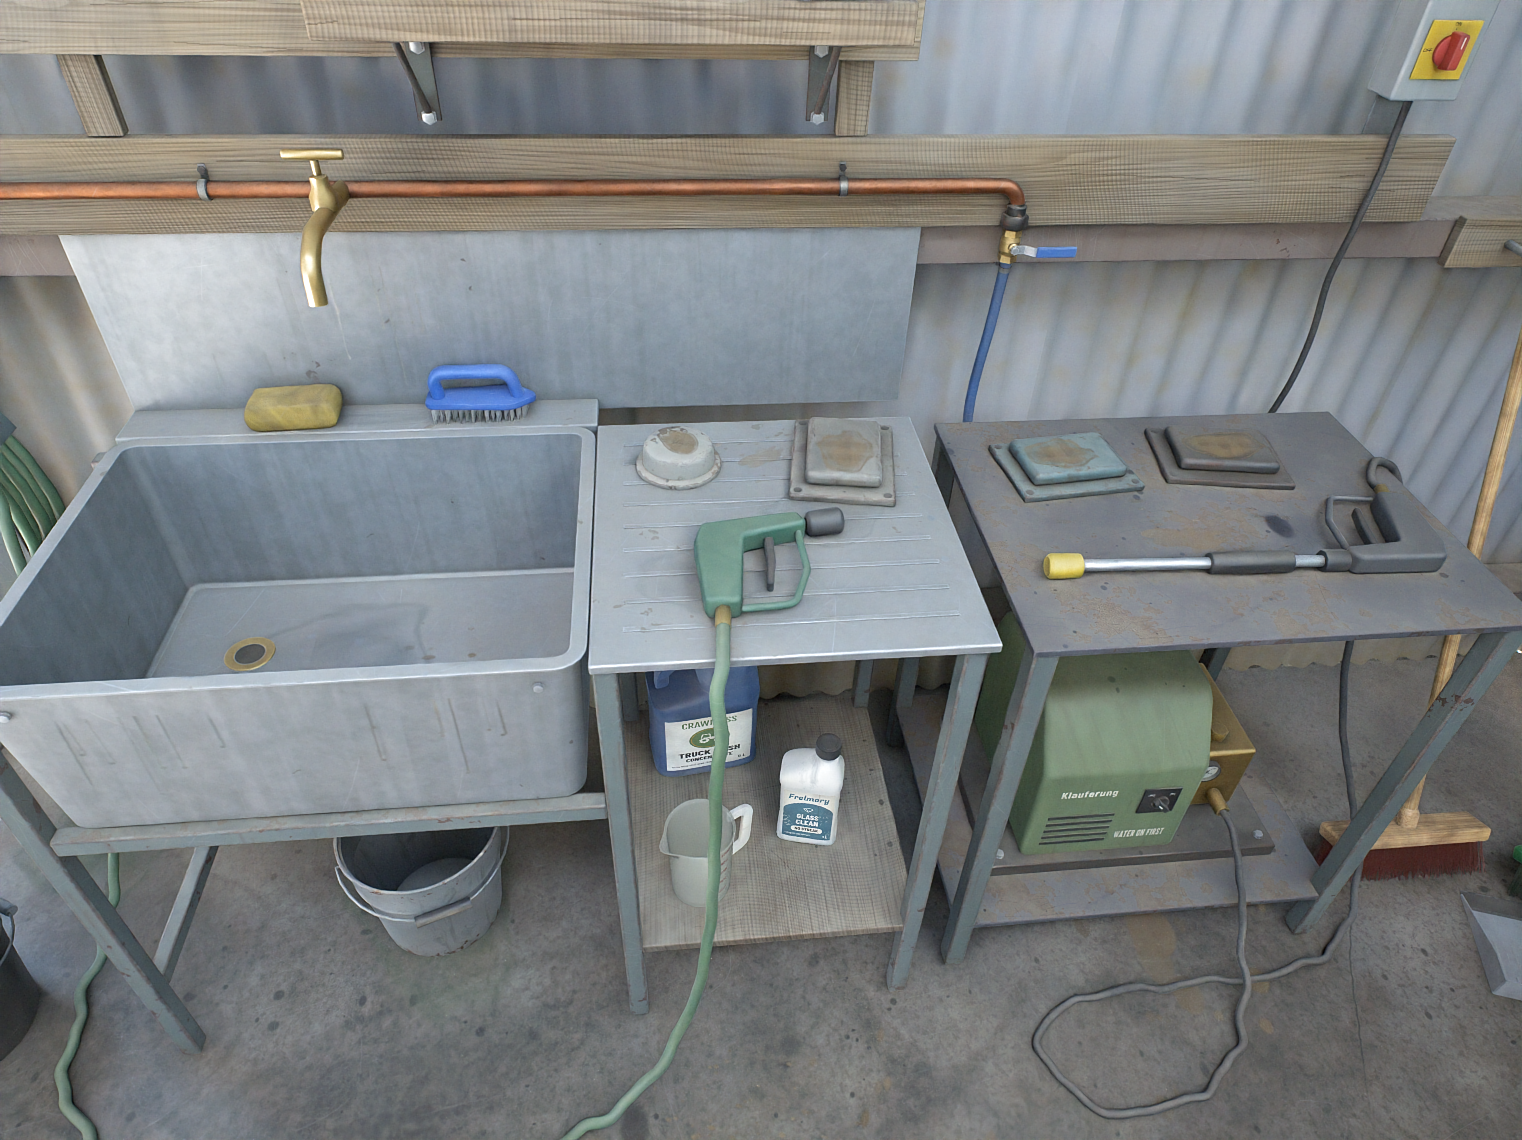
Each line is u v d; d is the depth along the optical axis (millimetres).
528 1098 1593
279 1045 1644
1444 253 1586
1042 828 1733
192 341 1456
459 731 1205
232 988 1714
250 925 1804
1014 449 1572
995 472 1570
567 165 1343
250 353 1478
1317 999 1762
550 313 1487
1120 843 1791
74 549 1307
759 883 1656
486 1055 1642
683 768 1803
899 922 1611
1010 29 1408
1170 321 1741
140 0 1160
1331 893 1767
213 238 1365
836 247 1468
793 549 1312
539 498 1572
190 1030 1595
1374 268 1732
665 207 1393
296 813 1285
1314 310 1775
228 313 1435
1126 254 1540
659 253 1445
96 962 1717
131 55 1320
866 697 1945
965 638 1194
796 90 1428
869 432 1473
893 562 1296
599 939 1805
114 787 1210
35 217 1313
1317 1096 1635
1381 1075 1664
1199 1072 1658
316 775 1235
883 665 2253
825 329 1552
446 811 1309
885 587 1257
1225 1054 1683
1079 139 1394
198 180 1290
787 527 1298
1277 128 1541
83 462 1699
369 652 1501
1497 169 1636
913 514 1376
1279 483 1552
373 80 1370
